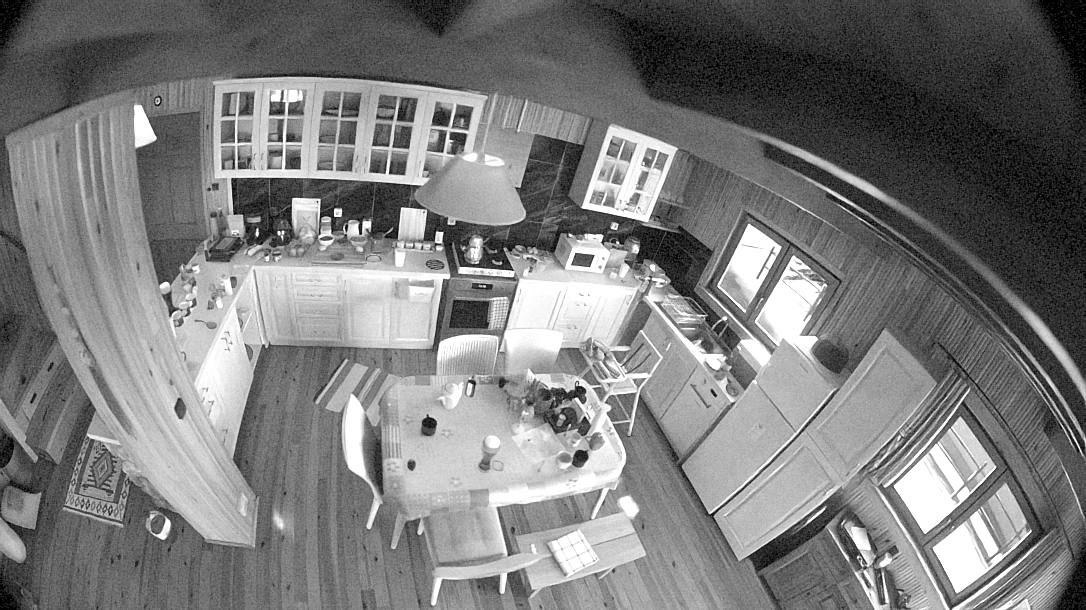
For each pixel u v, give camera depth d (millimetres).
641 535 2461
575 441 2096
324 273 2688
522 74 705
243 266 2326
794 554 1958
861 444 1583
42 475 775
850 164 378
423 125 2474
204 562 1317
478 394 2272
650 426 3479
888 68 257
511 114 2927
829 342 1990
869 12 180
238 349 2179
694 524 2615
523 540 1841
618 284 3756
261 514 1771
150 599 891
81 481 1061
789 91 454
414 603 1698
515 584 1972
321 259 2687
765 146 990
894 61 230
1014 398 806
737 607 1983
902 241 901
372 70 606
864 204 706
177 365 1066
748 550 2230
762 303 3017
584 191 3297
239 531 1432
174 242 2481
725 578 2204
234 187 2447
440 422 2017
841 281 2290
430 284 3064
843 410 1744
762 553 2423
